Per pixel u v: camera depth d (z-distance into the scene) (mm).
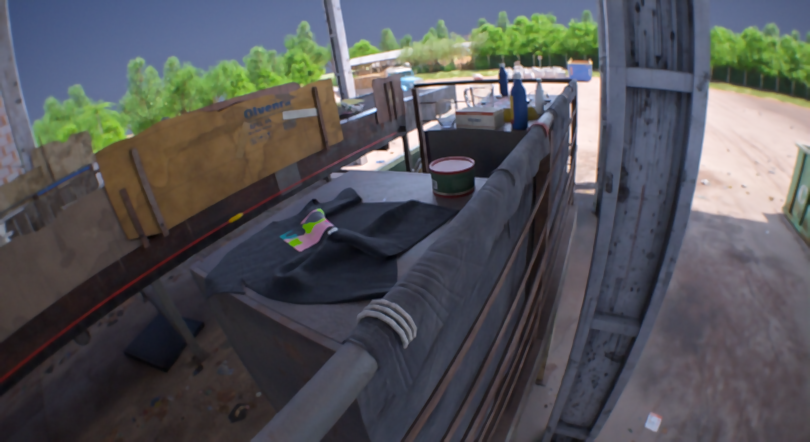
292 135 1924
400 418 472
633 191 1374
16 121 3101
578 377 2067
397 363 309
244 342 608
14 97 2962
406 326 314
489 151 1242
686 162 1094
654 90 1122
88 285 1019
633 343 1621
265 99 1710
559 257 1976
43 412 1077
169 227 1342
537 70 31644
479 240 470
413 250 548
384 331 304
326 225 631
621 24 1007
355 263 534
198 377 1457
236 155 1614
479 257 468
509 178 600
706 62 871
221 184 1564
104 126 31556
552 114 1058
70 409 1150
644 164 1290
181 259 1431
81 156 4375
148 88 33905
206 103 45188
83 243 986
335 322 419
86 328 1002
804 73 19829
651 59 1070
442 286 383
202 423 1200
